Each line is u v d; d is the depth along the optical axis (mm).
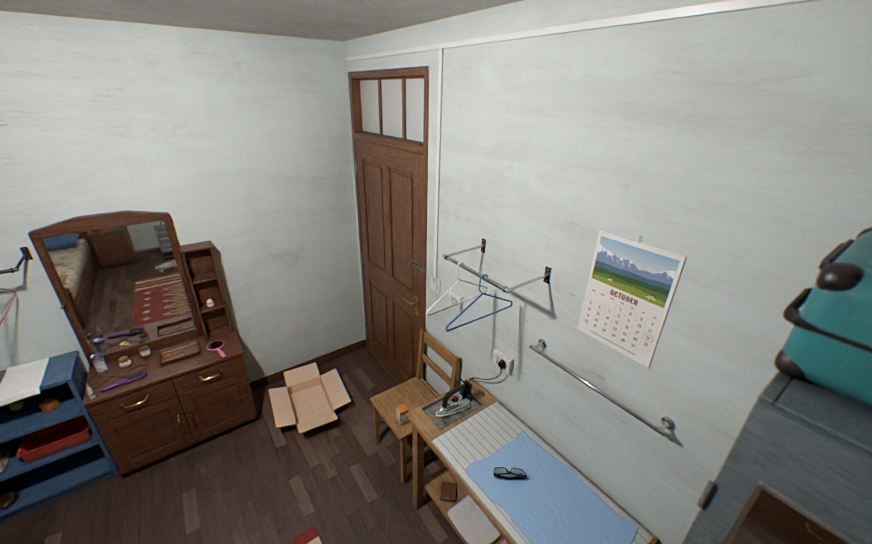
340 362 3619
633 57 1172
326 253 3222
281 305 3150
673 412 1334
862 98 818
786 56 898
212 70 2317
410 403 2564
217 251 2706
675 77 1093
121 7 1661
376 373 3484
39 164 2026
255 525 2255
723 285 1116
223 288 2823
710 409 1229
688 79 1068
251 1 1516
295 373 3274
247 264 2864
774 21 901
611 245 1374
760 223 1011
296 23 2000
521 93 1547
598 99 1292
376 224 2972
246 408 2827
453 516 2108
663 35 1093
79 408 2302
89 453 2597
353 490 2460
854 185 857
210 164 2489
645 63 1148
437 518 2305
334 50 2684
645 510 1527
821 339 606
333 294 3411
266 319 3115
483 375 2245
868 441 543
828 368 607
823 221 912
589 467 1722
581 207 1443
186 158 2400
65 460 2546
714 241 1109
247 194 2687
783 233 978
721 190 1066
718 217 1087
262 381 3289
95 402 2207
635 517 1576
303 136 2770
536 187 1597
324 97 2758
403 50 2121
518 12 1470
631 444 1508
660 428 1325
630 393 1458
